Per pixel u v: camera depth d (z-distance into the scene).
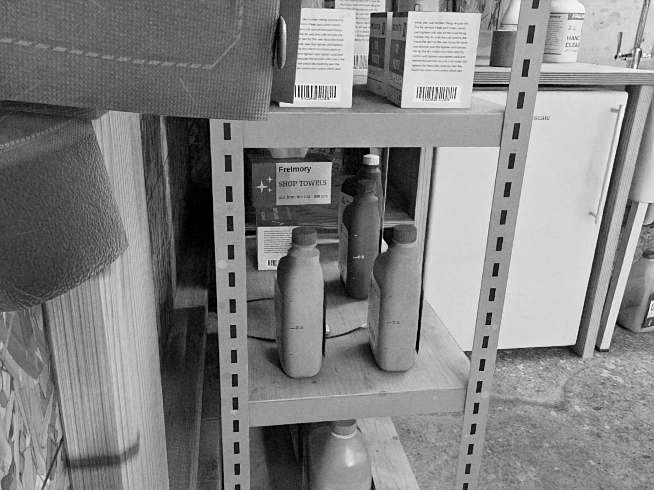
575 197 1.730
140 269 0.607
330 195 1.789
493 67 1.647
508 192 0.771
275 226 1.236
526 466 1.452
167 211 1.435
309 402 0.845
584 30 2.282
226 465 0.859
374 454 1.327
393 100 0.802
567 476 1.426
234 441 0.846
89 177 0.204
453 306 1.801
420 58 0.737
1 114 0.181
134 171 0.588
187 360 1.282
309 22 0.700
